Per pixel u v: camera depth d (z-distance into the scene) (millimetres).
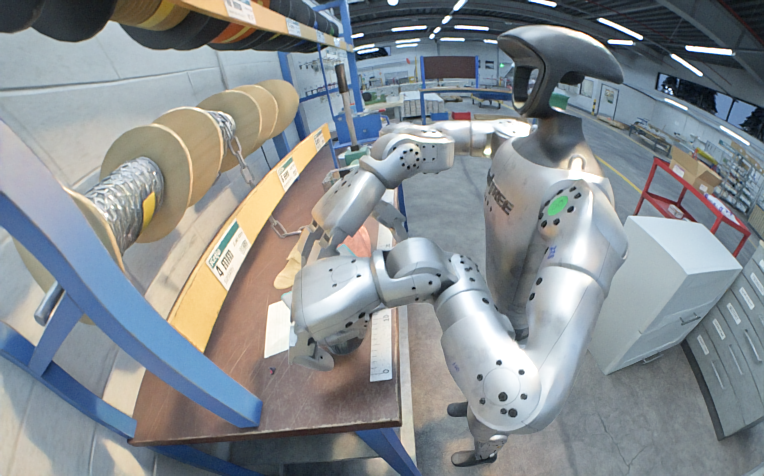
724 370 1070
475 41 7915
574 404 1310
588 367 1393
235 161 379
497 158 293
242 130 310
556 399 206
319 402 366
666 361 1396
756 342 789
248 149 365
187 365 221
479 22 4187
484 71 11012
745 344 876
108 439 296
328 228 254
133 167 102
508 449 1235
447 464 1220
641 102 4971
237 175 672
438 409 1329
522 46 95
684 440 1190
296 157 425
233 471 702
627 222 830
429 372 1412
